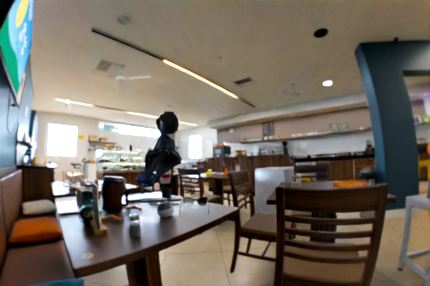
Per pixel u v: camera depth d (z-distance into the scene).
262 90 4.188
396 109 1.654
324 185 1.216
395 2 1.048
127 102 4.769
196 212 0.809
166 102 4.983
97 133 6.322
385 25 1.437
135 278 0.703
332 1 1.357
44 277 0.465
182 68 3.020
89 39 1.964
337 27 1.744
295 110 5.166
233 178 1.352
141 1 1.504
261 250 1.561
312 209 0.528
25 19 0.656
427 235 0.875
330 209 0.489
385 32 1.557
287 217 0.598
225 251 1.608
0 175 0.742
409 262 0.612
